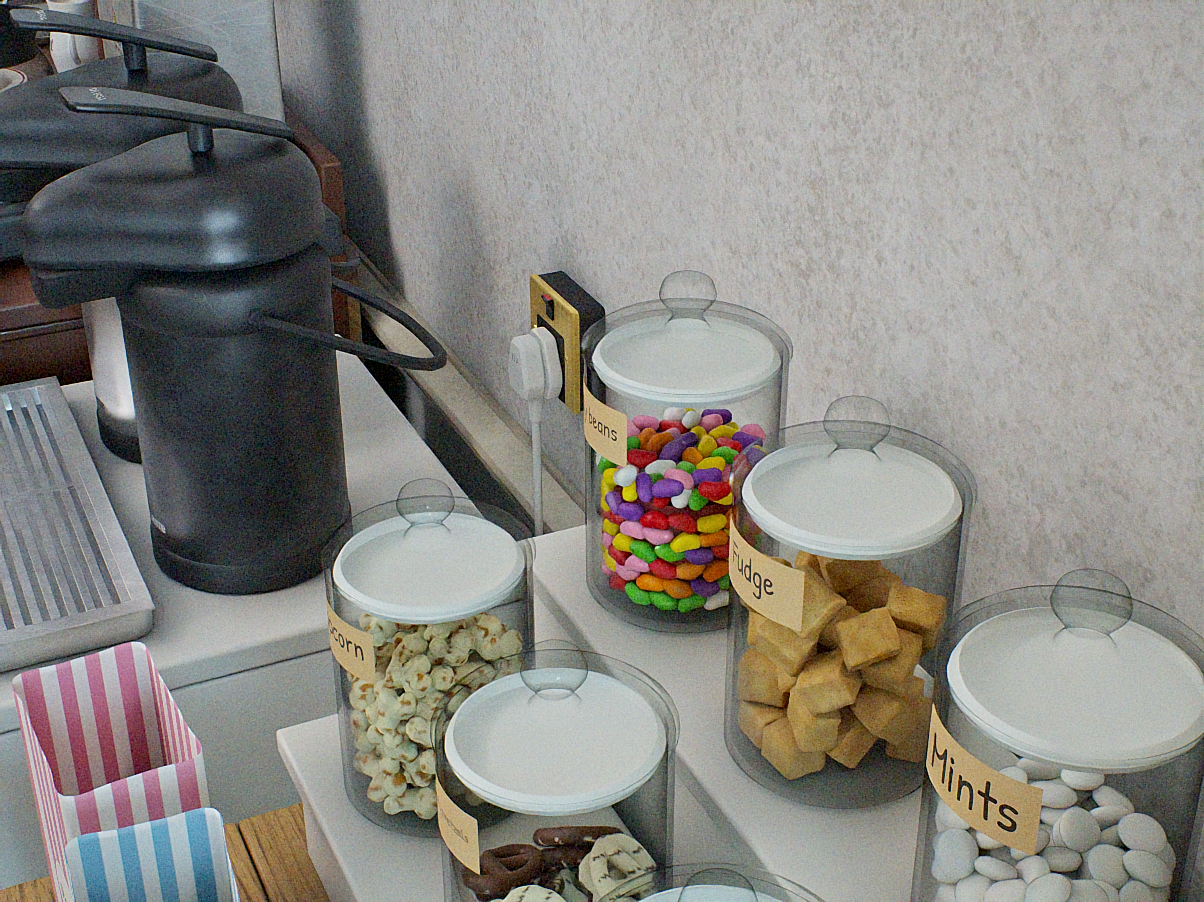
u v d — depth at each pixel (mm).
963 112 844
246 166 1192
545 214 1372
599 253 1289
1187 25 696
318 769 945
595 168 1264
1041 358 828
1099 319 783
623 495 885
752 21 1012
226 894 812
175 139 1240
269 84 1692
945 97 855
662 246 1187
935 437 926
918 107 878
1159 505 772
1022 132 806
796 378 1053
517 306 1474
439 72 1532
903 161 900
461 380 1627
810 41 959
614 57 1195
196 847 797
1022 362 843
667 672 878
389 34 1639
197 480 1264
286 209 1194
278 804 1333
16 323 1607
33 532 1387
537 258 1408
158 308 1202
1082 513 824
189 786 824
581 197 1299
